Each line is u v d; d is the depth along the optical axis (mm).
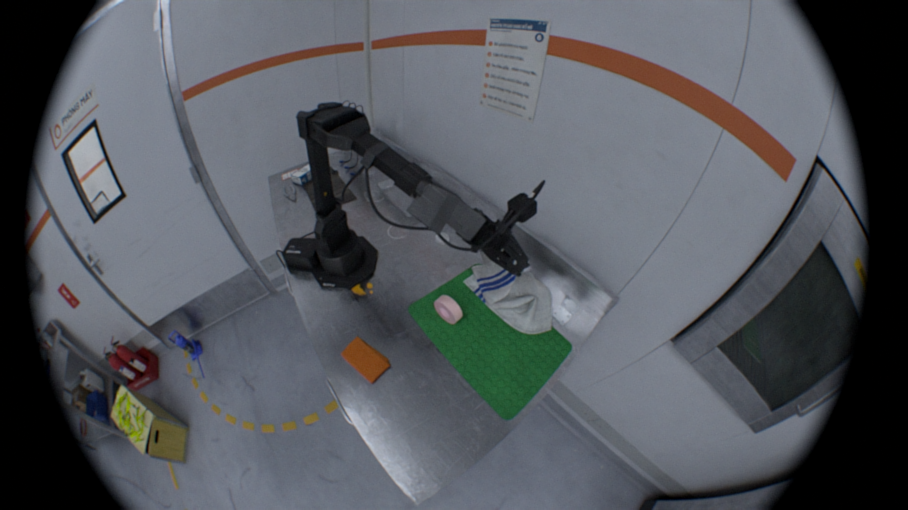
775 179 128
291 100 939
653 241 430
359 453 847
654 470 487
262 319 1328
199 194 807
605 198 503
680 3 135
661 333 461
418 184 356
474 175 860
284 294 1509
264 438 763
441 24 616
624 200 462
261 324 1298
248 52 623
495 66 566
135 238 533
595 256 588
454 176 957
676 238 376
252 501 427
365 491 689
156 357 762
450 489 745
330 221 530
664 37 212
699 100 222
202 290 1033
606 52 329
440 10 582
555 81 464
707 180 274
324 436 879
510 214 425
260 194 1105
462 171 904
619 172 446
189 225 822
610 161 453
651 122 333
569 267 578
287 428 854
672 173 339
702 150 262
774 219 147
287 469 672
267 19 574
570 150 527
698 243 329
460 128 806
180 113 527
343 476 731
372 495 679
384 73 1019
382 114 1215
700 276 338
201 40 403
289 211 823
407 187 358
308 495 592
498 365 472
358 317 539
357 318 537
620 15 253
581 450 852
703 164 271
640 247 465
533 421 1023
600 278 597
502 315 566
